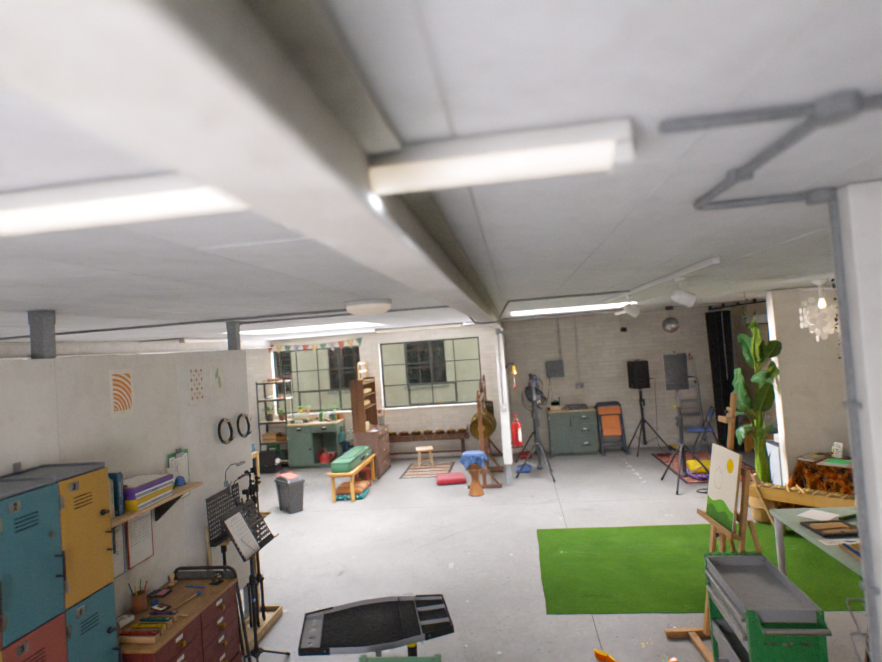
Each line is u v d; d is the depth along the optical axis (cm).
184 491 346.0
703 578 488.2
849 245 139.9
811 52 67.9
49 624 232.8
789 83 76.4
